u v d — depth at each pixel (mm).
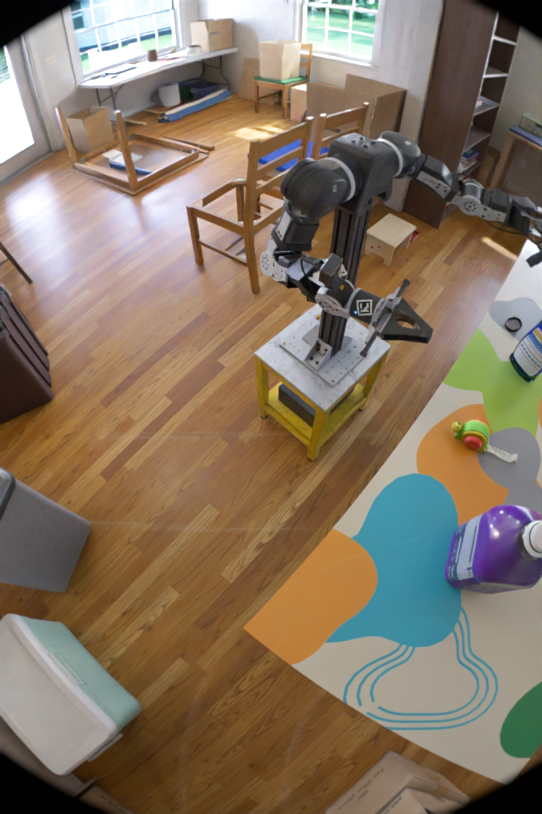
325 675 612
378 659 625
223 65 3746
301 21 2749
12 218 2689
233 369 1884
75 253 2353
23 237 2512
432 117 1851
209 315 2048
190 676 1217
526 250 1231
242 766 1018
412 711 562
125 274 2221
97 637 1266
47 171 3116
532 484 794
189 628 1316
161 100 3798
